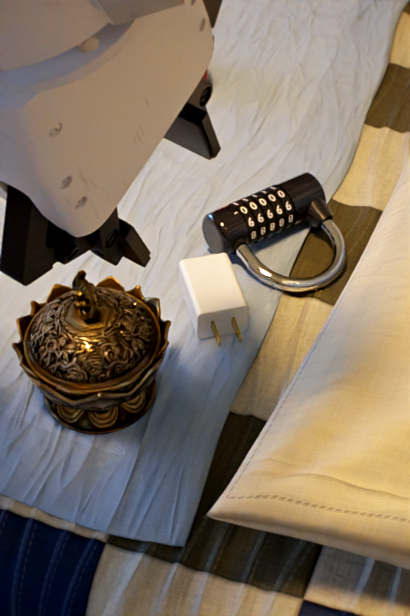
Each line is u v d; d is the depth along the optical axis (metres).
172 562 0.487
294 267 0.637
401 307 0.438
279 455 0.409
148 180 0.708
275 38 0.854
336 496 0.400
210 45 0.372
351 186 0.701
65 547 0.496
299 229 0.660
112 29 0.278
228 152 0.729
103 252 0.420
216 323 0.582
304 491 0.402
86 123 0.312
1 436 0.542
